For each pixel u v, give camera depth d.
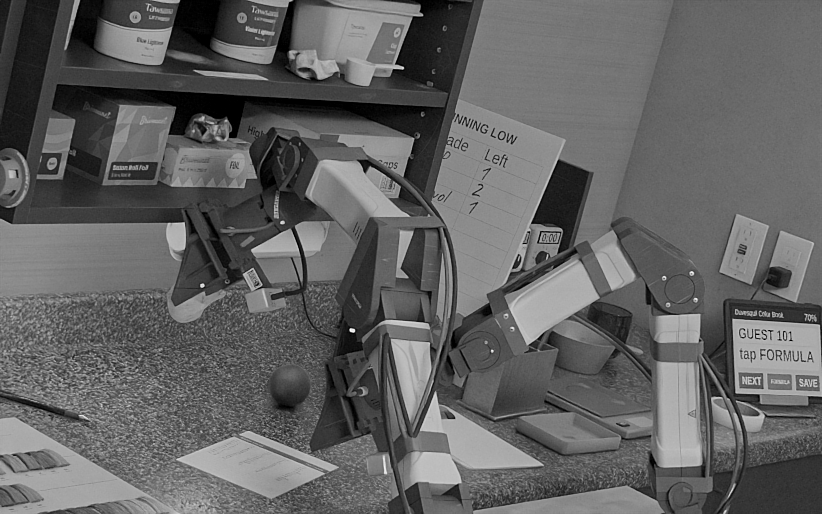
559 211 3.535
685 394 2.618
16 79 2.473
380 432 2.643
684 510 2.629
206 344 3.199
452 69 3.039
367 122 3.104
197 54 2.804
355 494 2.723
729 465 3.378
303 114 3.032
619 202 4.071
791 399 3.686
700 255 3.962
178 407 2.881
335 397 2.659
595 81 3.879
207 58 2.793
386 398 2.272
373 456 2.612
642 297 4.042
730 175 3.919
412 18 3.083
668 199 4.003
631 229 2.564
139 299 3.107
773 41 3.861
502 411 3.219
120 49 2.603
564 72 3.793
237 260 2.608
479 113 3.408
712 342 3.949
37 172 2.484
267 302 2.589
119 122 2.684
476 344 2.578
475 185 3.382
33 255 2.952
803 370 3.729
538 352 3.248
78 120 2.719
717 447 3.361
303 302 3.393
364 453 2.891
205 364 3.100
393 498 2.314
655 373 2.623
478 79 3.604
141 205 2.645
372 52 2.987
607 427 3.288
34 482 2.480
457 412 3.187
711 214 3.946
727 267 3.921
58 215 2.532
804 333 3.742
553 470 3.029
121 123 2.687
